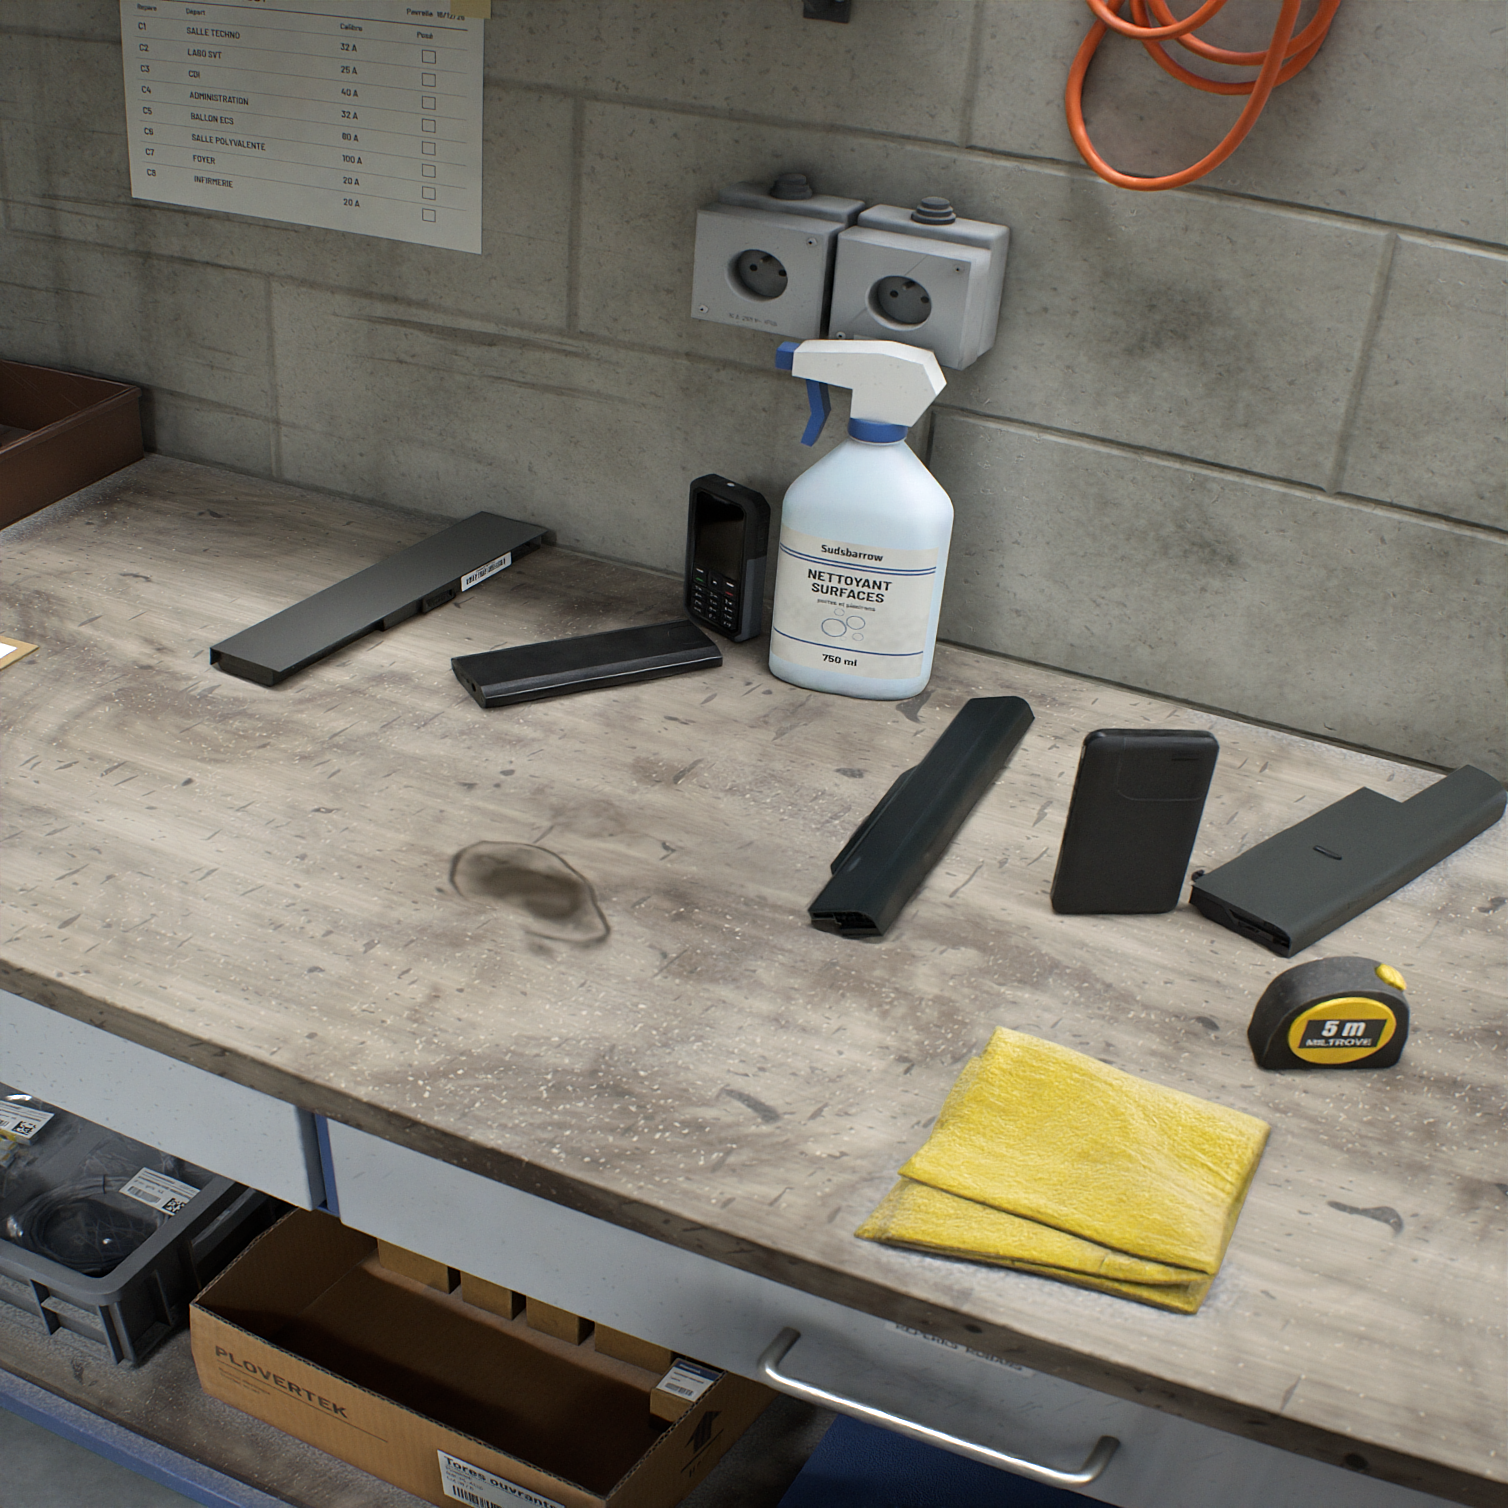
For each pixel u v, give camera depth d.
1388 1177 0.993
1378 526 1.245
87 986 1.074
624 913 1.155
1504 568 1.223
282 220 1.467
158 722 1.304
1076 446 1.304
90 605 1.434
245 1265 1.517
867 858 1.183
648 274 1.365
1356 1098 1.044
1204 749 1.094
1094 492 1.318
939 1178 0.961
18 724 1.294
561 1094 1.023
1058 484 1.326
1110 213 1.200
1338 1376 0.879
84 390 1.632
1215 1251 0.920
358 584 1.435
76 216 1.551
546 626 1.435
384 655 1.391
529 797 1.251
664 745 1.309
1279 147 1.131
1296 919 1.143
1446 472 1.204
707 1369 1.523
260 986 1.083
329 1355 1.583
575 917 1.149
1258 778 1.308
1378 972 1.038
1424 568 1.247
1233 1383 0.874
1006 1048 1.013
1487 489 1.199
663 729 1.325
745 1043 1.064
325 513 1.575
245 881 1.163
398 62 1.345
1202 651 1.353
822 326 1.276
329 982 1.089
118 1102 1.166
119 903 1.138
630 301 1.383
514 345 1.447
